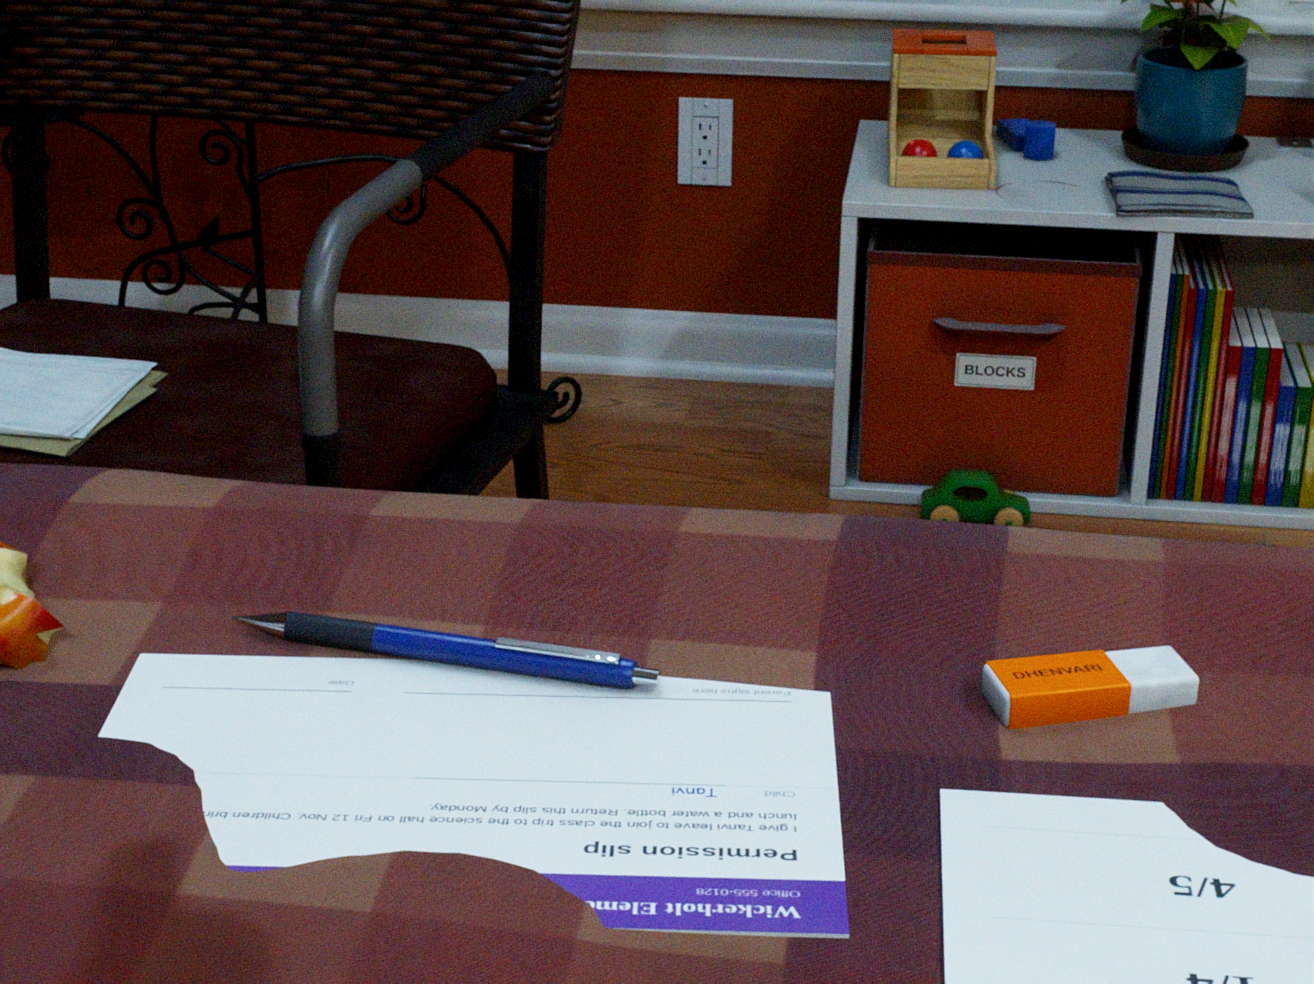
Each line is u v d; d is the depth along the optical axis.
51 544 0.758
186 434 1.590
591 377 2.991
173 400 1.649
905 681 0.686
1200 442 2.561
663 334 2.982
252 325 1.805
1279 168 2.615
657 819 0.615
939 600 0.717
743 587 0.726
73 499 0.781
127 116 2.977
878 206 2.478
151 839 0.603
